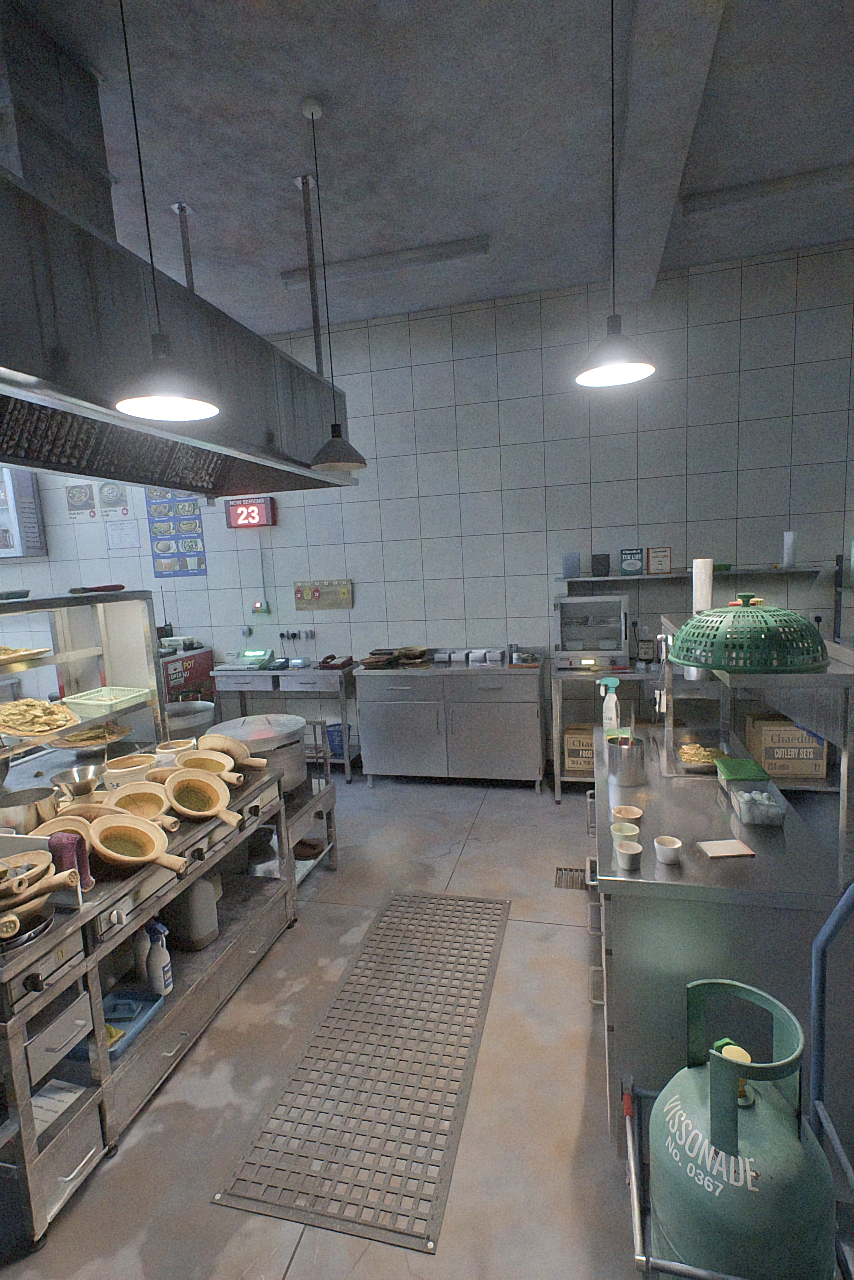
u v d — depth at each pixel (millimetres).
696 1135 1124
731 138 2684
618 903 1459
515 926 2702
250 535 4876
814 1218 1047
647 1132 1524
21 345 1288
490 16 2016
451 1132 1755
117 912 1748
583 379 1960
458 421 4357
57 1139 1575
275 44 2078
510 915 2786
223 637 5066
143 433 2541
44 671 5557
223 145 2546
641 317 3985
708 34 1941
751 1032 1426
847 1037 1376
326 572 4764
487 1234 1499
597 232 3389
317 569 4779
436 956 2521
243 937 2399
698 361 3942
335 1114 1833
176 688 4654
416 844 3526
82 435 2282
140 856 1912
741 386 3904
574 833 3558
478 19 2025
